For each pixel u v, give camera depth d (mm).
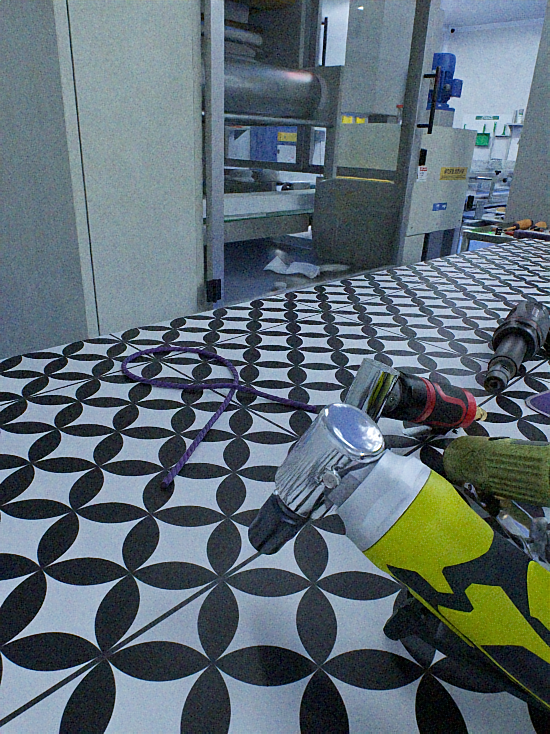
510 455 275
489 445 299
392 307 726
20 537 286
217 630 236
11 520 298
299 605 251
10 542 282
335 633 237
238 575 267
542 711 205
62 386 460
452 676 219
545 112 1743
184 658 222
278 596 255
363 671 220
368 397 342
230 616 243
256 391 451
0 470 342
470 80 8385
